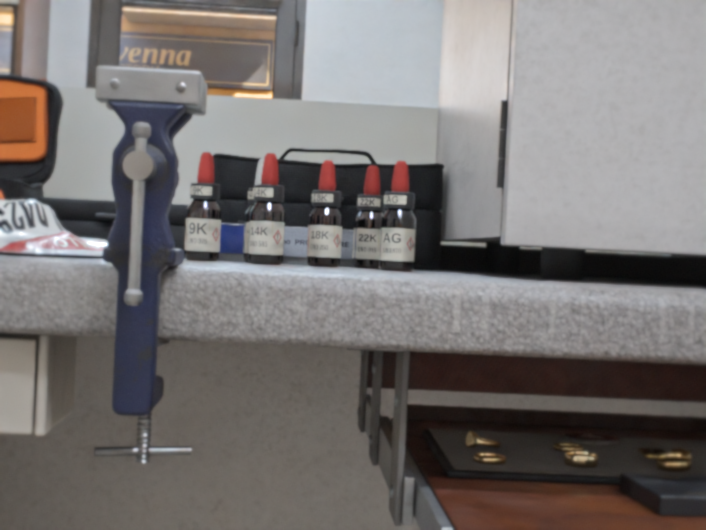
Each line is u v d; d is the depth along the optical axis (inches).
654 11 30.90
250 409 46.93
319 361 47.04
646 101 30.91
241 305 25.67
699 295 26.36
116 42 220.94
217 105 46.89
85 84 220.23
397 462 27.89
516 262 44.39
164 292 25.59
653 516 25.40
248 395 46.92
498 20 33.57
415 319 25.85
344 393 47.10
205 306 25.63
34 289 25.45
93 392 46.63
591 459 29.65
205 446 46.86
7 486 46.52
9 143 44.60
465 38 40.25
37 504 46.58
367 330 25.80
